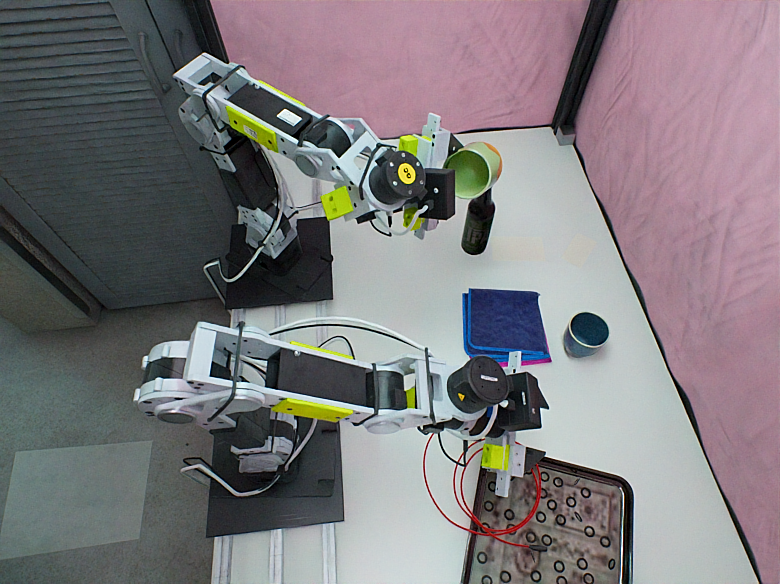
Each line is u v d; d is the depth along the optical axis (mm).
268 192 914
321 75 1159
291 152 691
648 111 984
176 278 1871
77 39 1085
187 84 709
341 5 1036
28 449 1724
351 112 1265
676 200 920
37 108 1211
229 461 867
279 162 1301
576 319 977
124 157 1367
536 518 846
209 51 1041
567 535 834
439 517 850
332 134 673
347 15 1056
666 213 954
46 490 1652
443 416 593
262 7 1021
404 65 1171
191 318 1991
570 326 991
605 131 1153
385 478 884
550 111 1330
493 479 882
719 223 819
